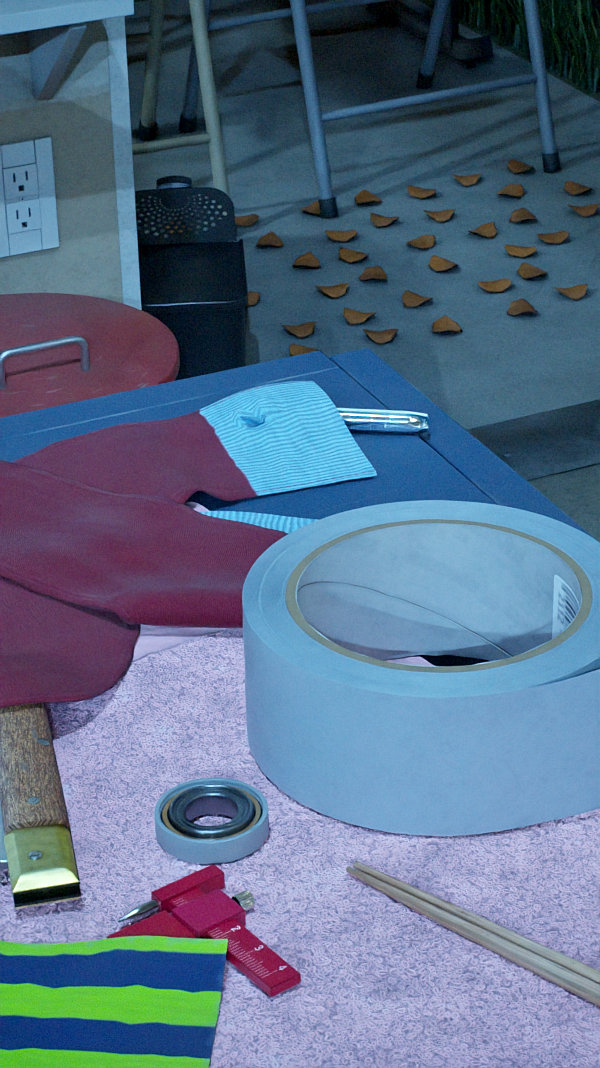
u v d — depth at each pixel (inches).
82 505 32.90
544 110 145.53
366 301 130.23
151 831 26.43
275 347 125.34
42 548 31.54
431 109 156.98
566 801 26.29
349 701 25.65
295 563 27.86
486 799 25.98
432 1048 23.24
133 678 29.15
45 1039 23.34
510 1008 23.73
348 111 140.31
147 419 35.65
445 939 24.68
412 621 29.20
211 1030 23.47
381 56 166.77
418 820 26.09
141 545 31.53
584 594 27.10
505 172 146.70
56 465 34.23
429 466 34.14
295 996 23.96
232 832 25.93
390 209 141.83
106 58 94.56
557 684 25.53
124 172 97.00
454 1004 23.80
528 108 156.73
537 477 112.13
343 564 28.42
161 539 31.69
